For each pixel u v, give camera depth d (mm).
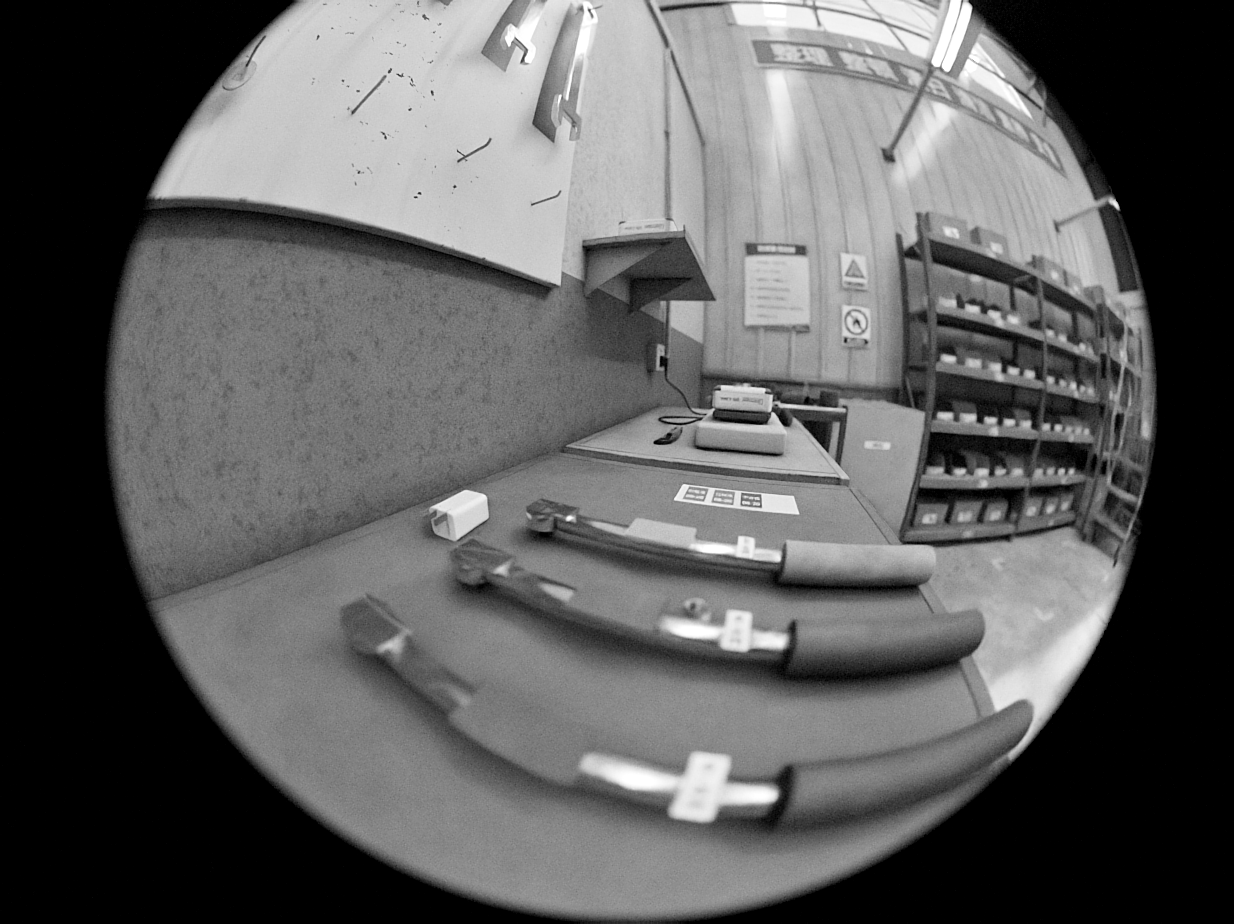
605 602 155
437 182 254
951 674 70
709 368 2292
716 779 52
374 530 230
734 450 611
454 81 212
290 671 57
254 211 94
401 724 68
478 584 188
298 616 98
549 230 461
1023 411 1108
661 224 607
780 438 558
